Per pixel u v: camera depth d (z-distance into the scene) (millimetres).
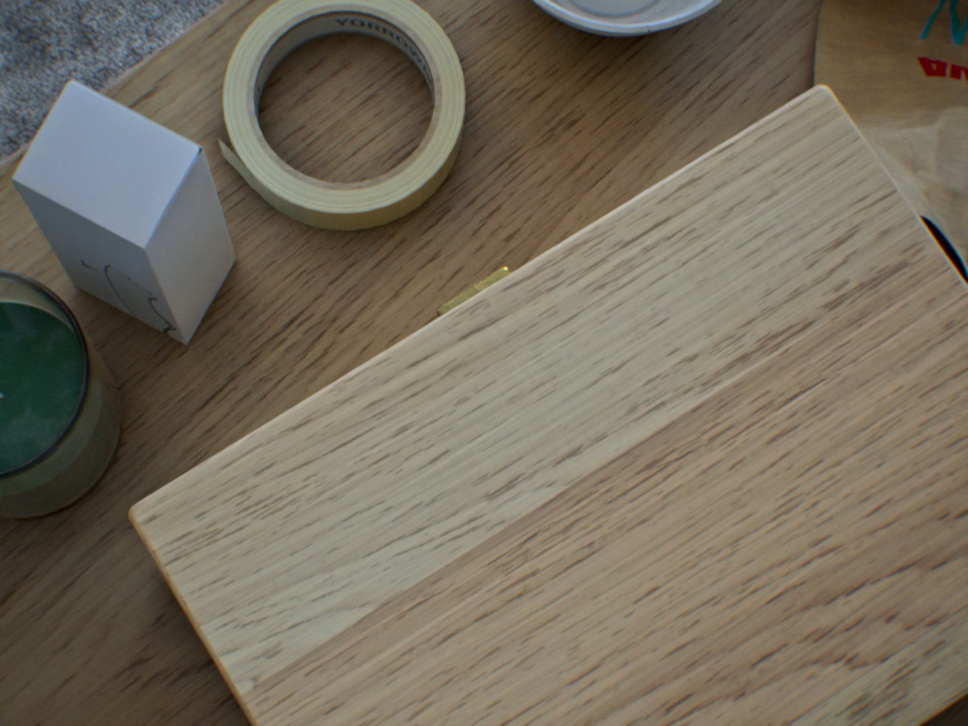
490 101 877
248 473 714
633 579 709
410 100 876
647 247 738
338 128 872
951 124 847
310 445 717
